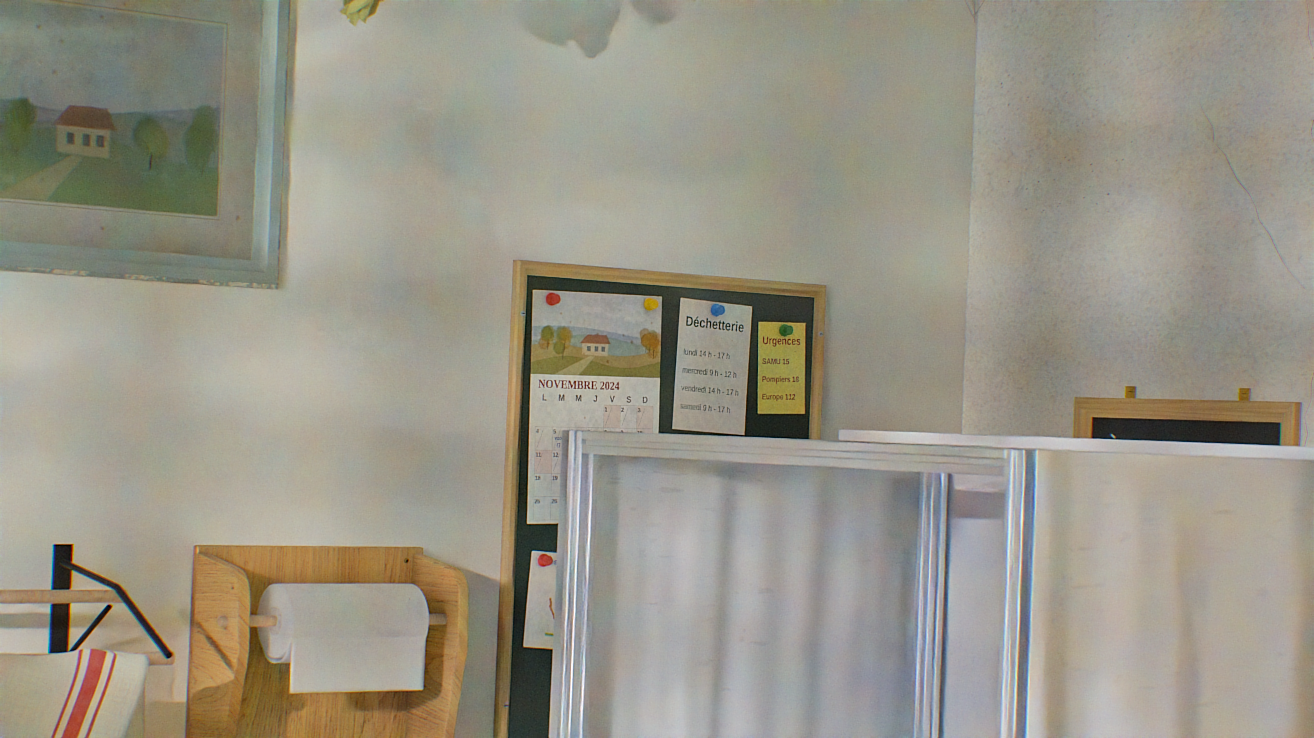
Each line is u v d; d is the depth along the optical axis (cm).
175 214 400.1
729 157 461.2
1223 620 320.4
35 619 388.5
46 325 389.2
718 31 459.6
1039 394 477.3
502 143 434.3
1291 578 325.9
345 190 417.6
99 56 392.8
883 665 409.1
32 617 388.2
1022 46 484.4
